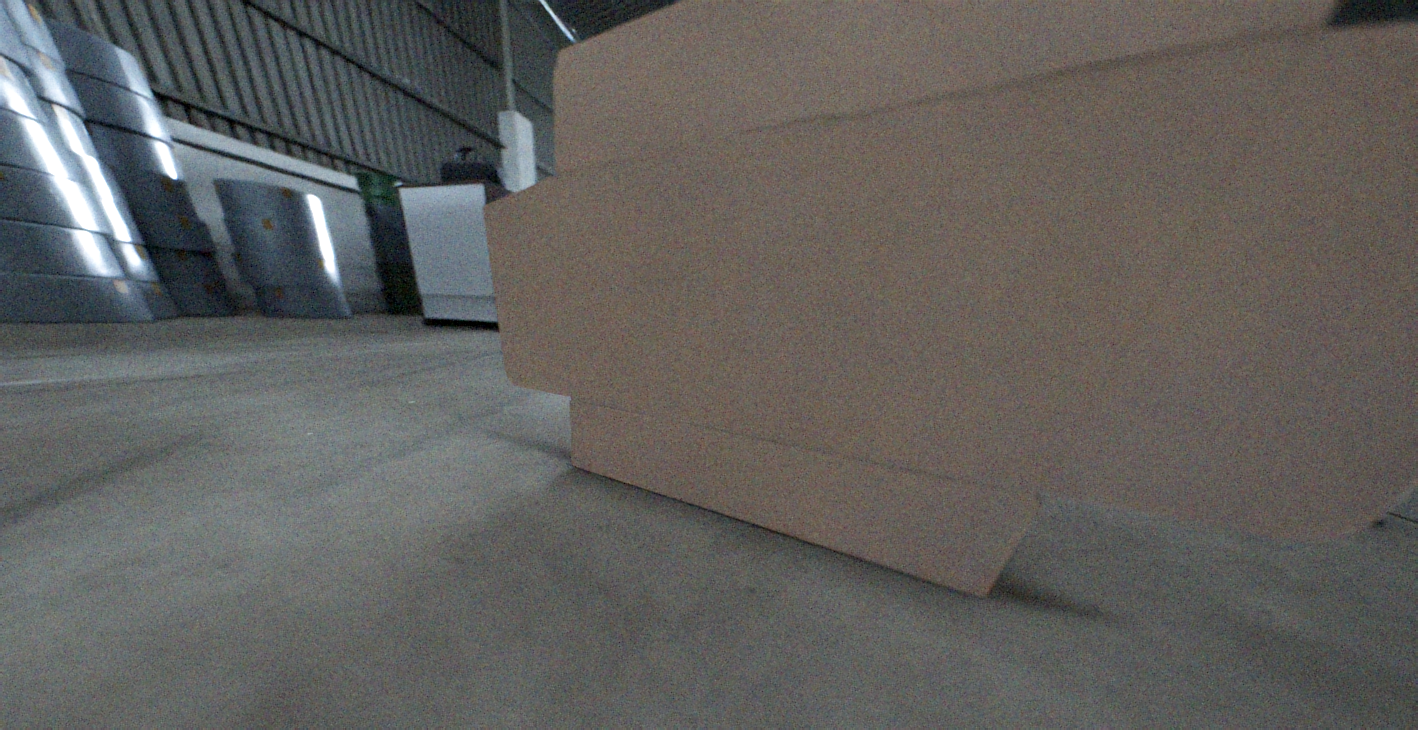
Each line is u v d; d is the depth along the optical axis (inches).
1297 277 5.22
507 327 14.19
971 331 7.20
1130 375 6.34
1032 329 6.76
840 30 6.74
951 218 6.79
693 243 9.39
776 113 7.60
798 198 7.90
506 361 14.95
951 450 8.07
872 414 8.64
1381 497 5.54
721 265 9.23
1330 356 5.32
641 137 9.16
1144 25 5.14
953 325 7.31
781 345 9.15
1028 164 6.10
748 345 9.58
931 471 8.42
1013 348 6.98
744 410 10.28
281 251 98.91
